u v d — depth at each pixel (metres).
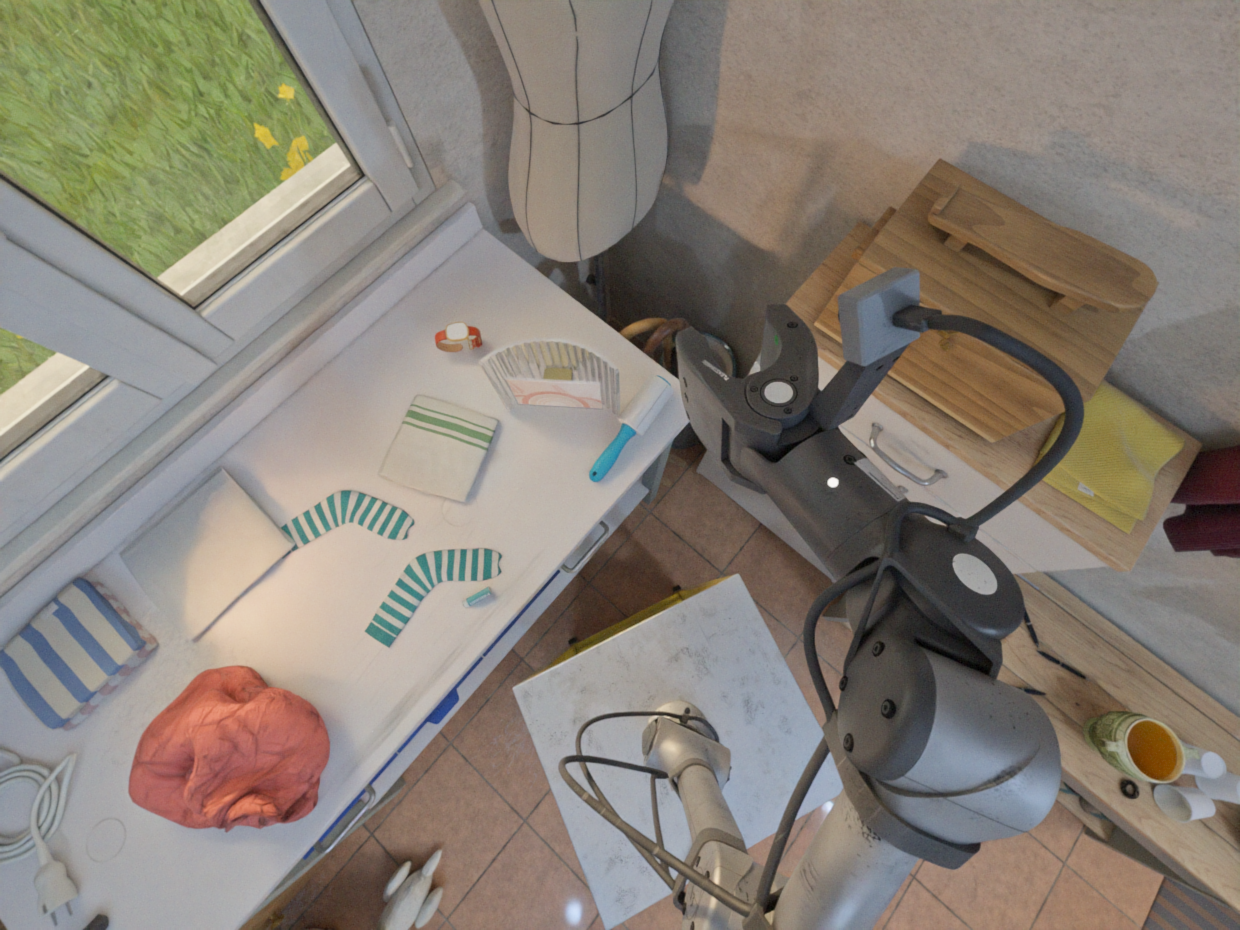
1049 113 0.596
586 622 1.648
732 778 0.760
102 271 0.583
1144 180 0.584
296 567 0.830
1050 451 0.239
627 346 0.948
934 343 0.656
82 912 0.698
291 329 0.819
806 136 0.824
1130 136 0.564
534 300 0.975
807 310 0.801
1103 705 1.158
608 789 0.755
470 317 0.963
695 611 0.827
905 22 0.624
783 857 1.470
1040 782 0.198
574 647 1.417
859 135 0.765
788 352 0.339
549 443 0.894
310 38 0.593
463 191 0.909
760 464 0.328
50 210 0.532
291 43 0.585
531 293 0.979
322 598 0.817
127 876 0.710
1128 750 1.101
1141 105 0.540
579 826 0.741
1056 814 1.505
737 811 0.748
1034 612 1.214
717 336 1.482
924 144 0.713
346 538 0.844
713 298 1.349
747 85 0.827
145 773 0.661
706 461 1.575
